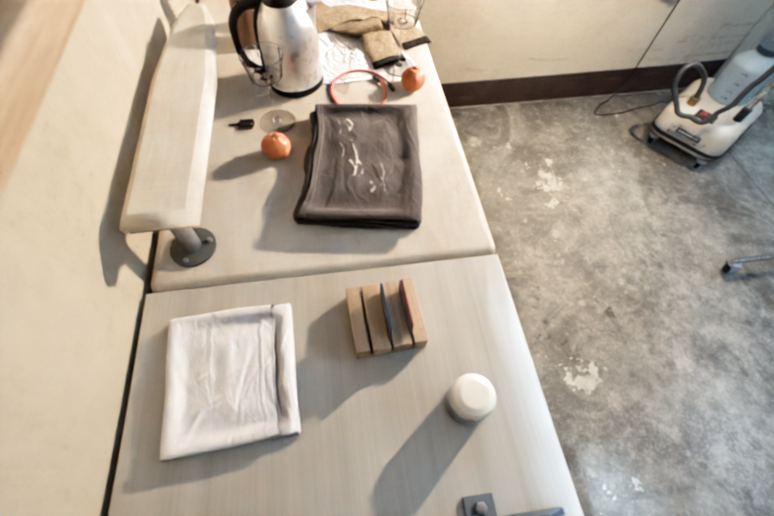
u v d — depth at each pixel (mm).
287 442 578
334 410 601
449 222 775
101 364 574
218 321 654
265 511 535
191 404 593
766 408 1439
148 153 667
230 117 926
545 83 2178
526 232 1823
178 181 636
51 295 494
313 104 948
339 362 638
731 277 1706
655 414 1426
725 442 1382
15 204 456
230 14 840
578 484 1316
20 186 466
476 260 733
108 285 613
